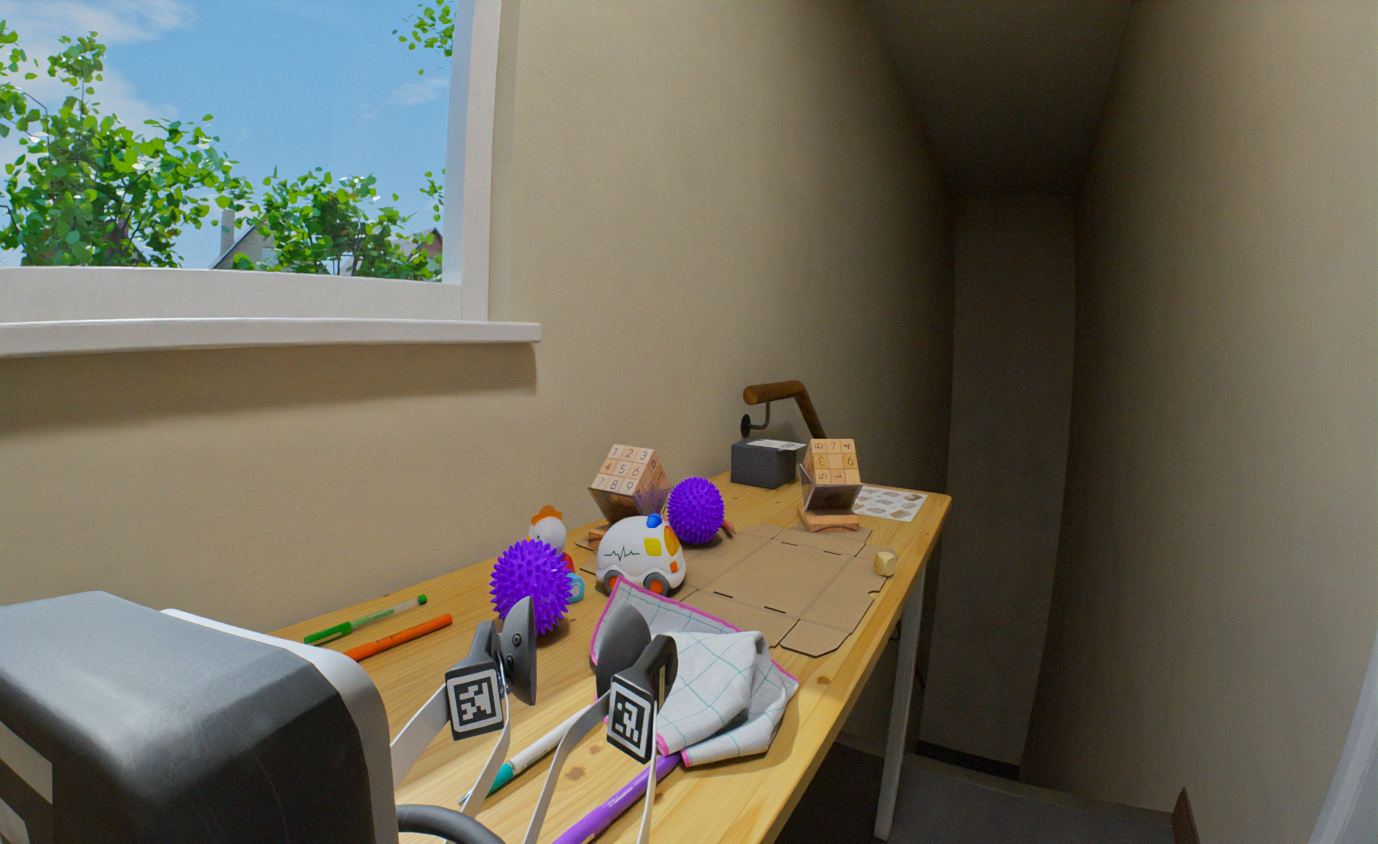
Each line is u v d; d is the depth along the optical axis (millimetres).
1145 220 1924
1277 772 572
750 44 1329
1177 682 1172
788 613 590
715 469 1285
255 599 475
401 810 85
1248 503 892
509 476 777
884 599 624
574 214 856
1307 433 659
